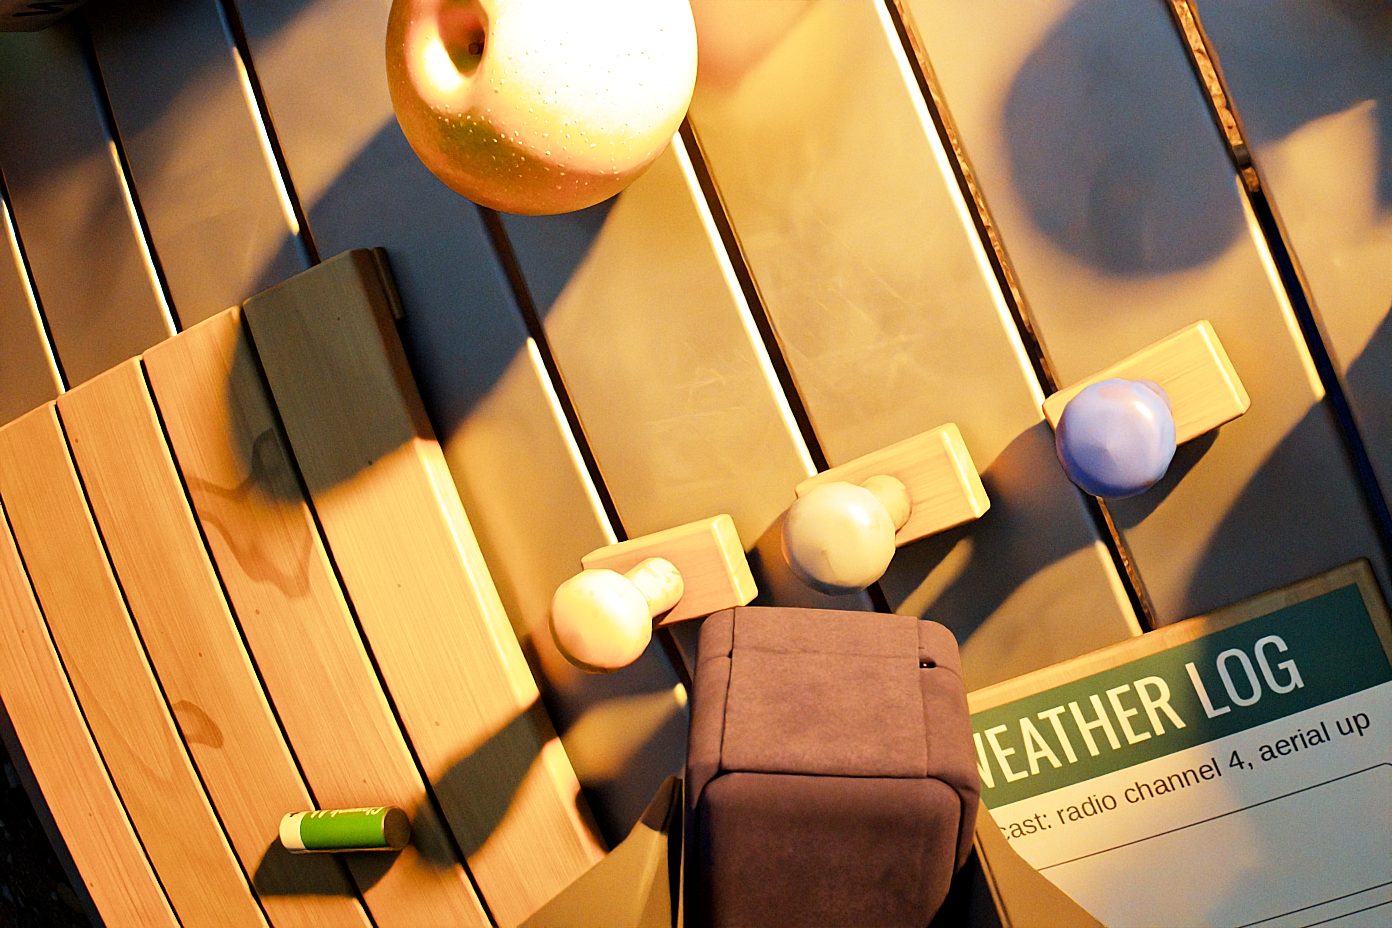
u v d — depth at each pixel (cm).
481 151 35.7
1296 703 39.9
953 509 40.0
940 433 39.8
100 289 47.0
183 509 45.5
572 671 44.8
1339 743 39.8
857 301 41.5
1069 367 40.6
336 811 44.9
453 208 43.6
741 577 41.9
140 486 45.9
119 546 46.5
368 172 44.1
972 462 40.8
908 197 40.8
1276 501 39.9
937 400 41.4
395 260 44.3
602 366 43.2
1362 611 39.2
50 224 47.3
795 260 41.7
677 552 41.7
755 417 42.5
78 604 47.3
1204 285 39.6
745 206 41.8
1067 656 41.6
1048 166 40.0
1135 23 39.1
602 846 44.6
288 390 44.0
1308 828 40.3
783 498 42.6
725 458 42.8
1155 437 34.4
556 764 44.0
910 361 41.4
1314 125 38.6
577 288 43.1
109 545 46.6
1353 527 39.6
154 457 45.5
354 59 43.7
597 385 43.4
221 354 44.4
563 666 44.8
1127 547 40.9
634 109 36.5
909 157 40.7
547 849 44.2
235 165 45.1
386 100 43.7
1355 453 70.7
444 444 44.7
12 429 47.0
